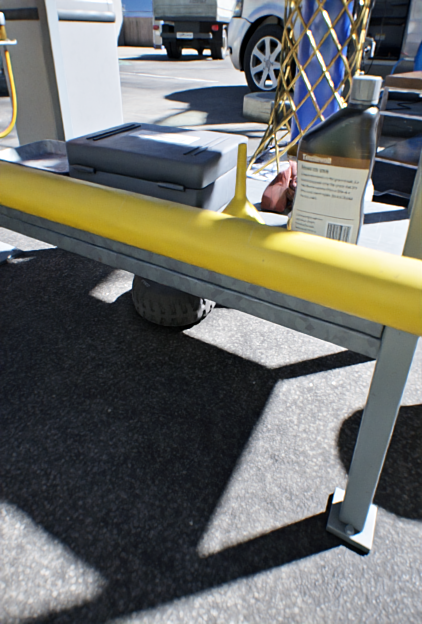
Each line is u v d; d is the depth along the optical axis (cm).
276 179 81.2
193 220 36.9
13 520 62.6
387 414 50.2
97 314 108.6
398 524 62.9
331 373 90.8
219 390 86.0
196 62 1101.8
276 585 55.7
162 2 1119.2
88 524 62.2
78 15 141.3
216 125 337.6
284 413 81.0
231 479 68.8
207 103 445.2
